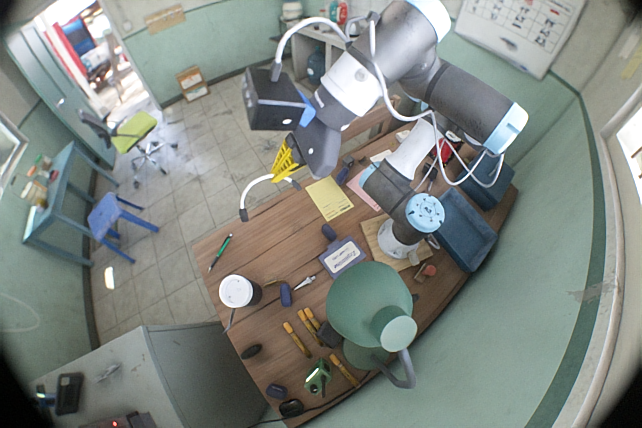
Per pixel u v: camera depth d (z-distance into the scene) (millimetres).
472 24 909
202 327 551
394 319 168
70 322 609
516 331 190
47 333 384
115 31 1212
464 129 200
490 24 812
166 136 1978
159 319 967
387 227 540
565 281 168
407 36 137
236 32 2232
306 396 341
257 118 150
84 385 169
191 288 1117
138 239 1277
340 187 677
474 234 570
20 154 569
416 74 185
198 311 1038
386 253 530
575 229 215
